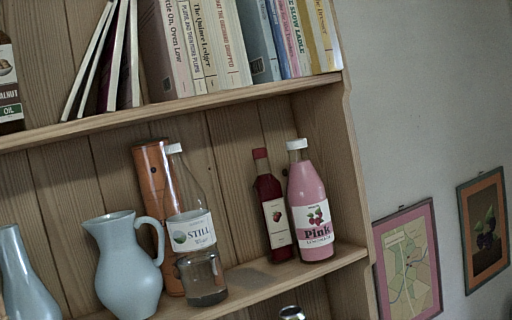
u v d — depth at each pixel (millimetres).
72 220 918
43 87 895
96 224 816
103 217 900
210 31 843
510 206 1637
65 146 915
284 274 955
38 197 887
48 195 896
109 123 746
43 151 894
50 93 901
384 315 1316
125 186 971
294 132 1160
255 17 906
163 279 964
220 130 1071
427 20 1430
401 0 1377
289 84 901
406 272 1355
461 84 1499
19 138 679
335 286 1159
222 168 1072
